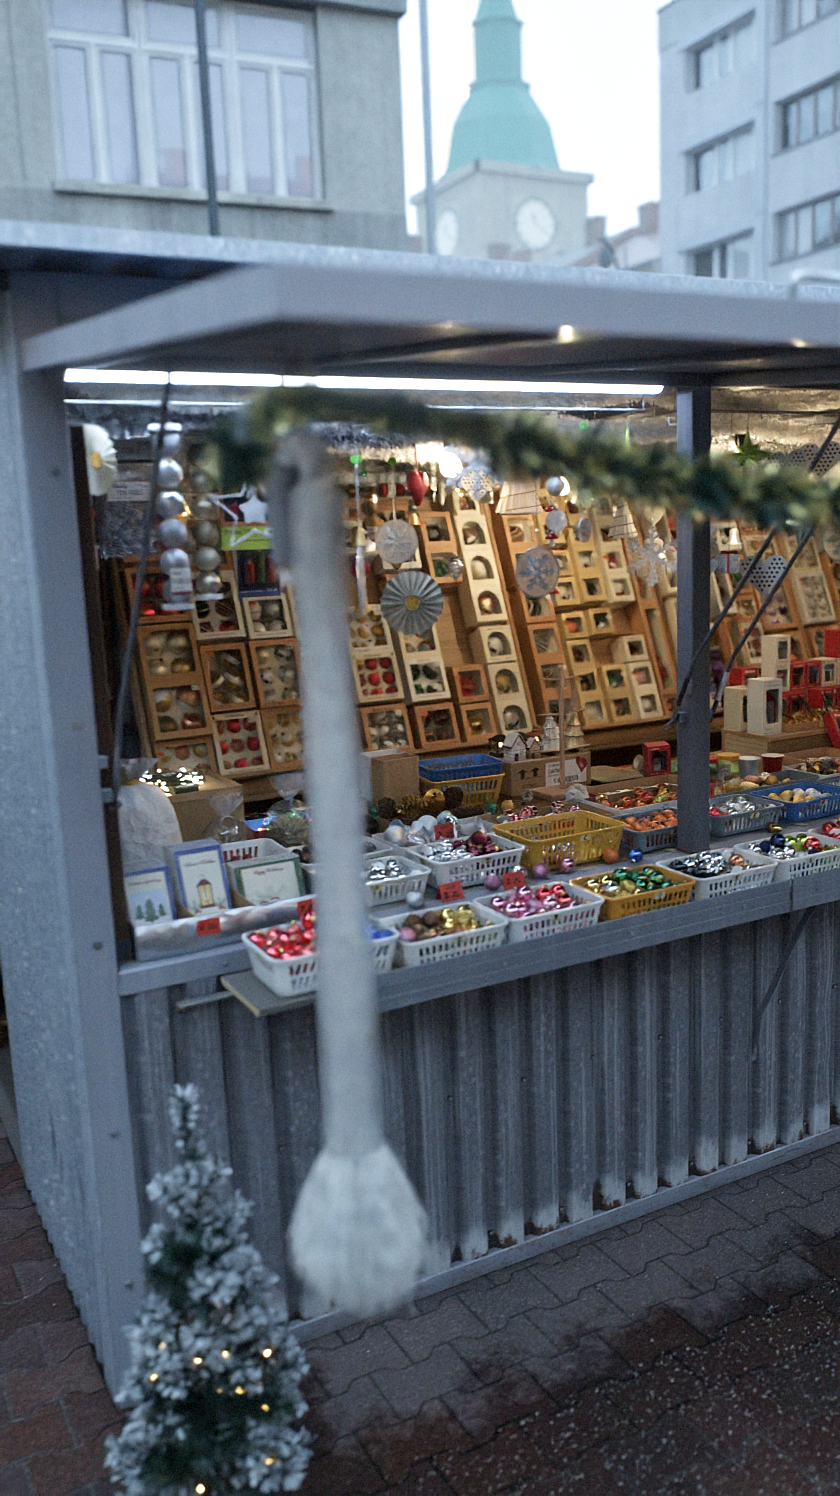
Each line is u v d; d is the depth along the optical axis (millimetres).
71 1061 2525
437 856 2985
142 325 1445
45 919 2608
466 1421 2453
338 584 1460
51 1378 2627
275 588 3326
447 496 5414
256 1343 2057
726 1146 3282
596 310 1240
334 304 1105
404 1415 2476
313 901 2598
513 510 3194
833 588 6320
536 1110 2936
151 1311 2039
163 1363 1977
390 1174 1577
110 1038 2393
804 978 3323
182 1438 1949
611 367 2296
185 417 2606
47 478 2186
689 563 2935
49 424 2174
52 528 2202
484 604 5326
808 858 2915
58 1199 2946
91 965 2353
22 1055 3168
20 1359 2693
